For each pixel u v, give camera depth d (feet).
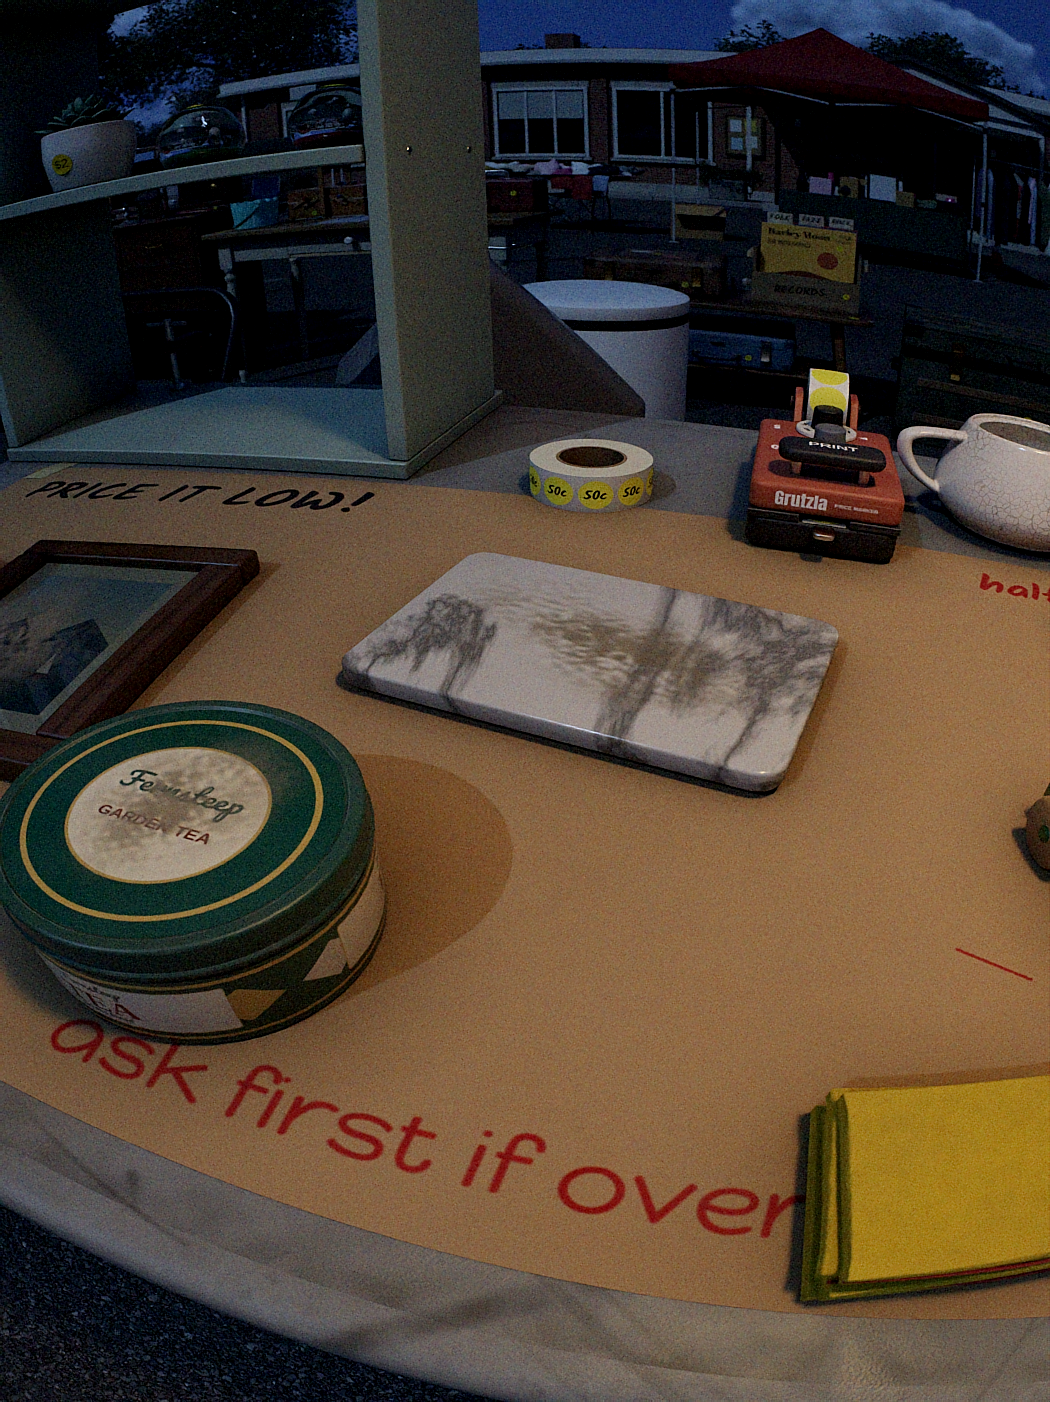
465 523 1.887
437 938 0.989
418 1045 0.866
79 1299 2.247
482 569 1.605
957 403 8.552
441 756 1.258
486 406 2.481
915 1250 0.539
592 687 1.298
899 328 14.859
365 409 2.460
